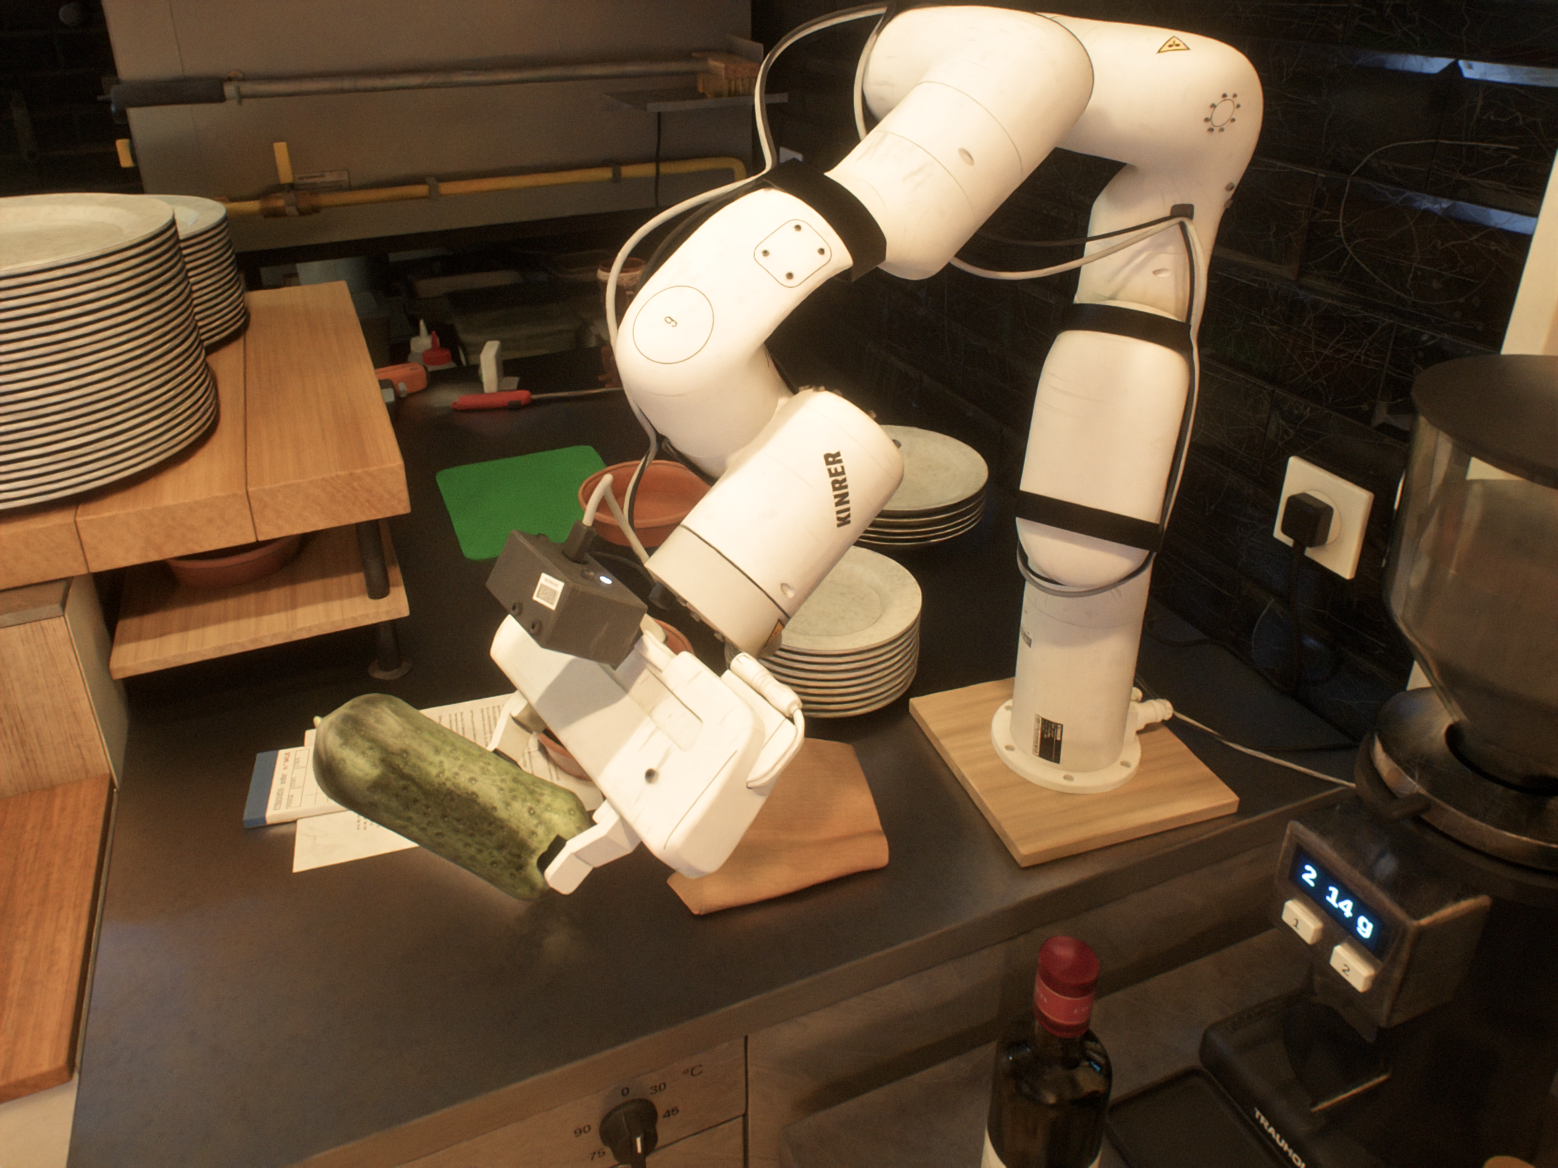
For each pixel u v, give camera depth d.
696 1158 0.825
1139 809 0.914
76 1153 0.691
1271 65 0.975
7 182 2.952
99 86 2.946
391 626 1.110
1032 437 0.780
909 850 0.900
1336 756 0.990
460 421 1.710
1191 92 0.666
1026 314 1.367
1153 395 0.726
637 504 1.289
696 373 0.545
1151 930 0.937
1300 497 0.990
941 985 0.859
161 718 1.074
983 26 0.642
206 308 1.295
